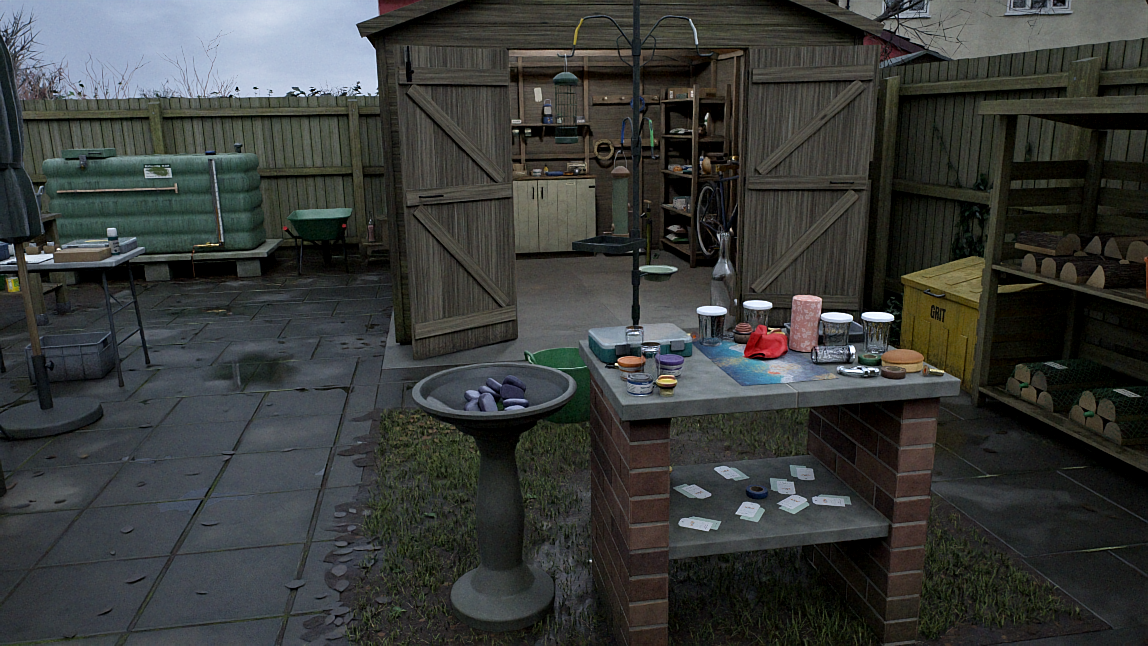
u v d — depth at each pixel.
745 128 5.582
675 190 9.271
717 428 3.986
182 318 6.430
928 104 5.693
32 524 3.141
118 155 8.326
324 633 2.435
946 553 2.823
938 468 3.495
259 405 4.432
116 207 7.820
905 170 6.016
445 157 5.017
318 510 3.221
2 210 3.862
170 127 8.681
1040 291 4.177
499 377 2.613
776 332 2.441
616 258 8.804
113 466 3.659
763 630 2.418
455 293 5.232
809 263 5.662
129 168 7.760
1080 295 4.163
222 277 8.128
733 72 7.852
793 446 3.715
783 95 5.560
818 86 5.384
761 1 5.389
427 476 3.476
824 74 5.341
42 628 2.487
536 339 5.628
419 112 4.854
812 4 5.357
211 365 5.182
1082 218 4.099
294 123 8.877
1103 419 3.516
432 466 3.561
